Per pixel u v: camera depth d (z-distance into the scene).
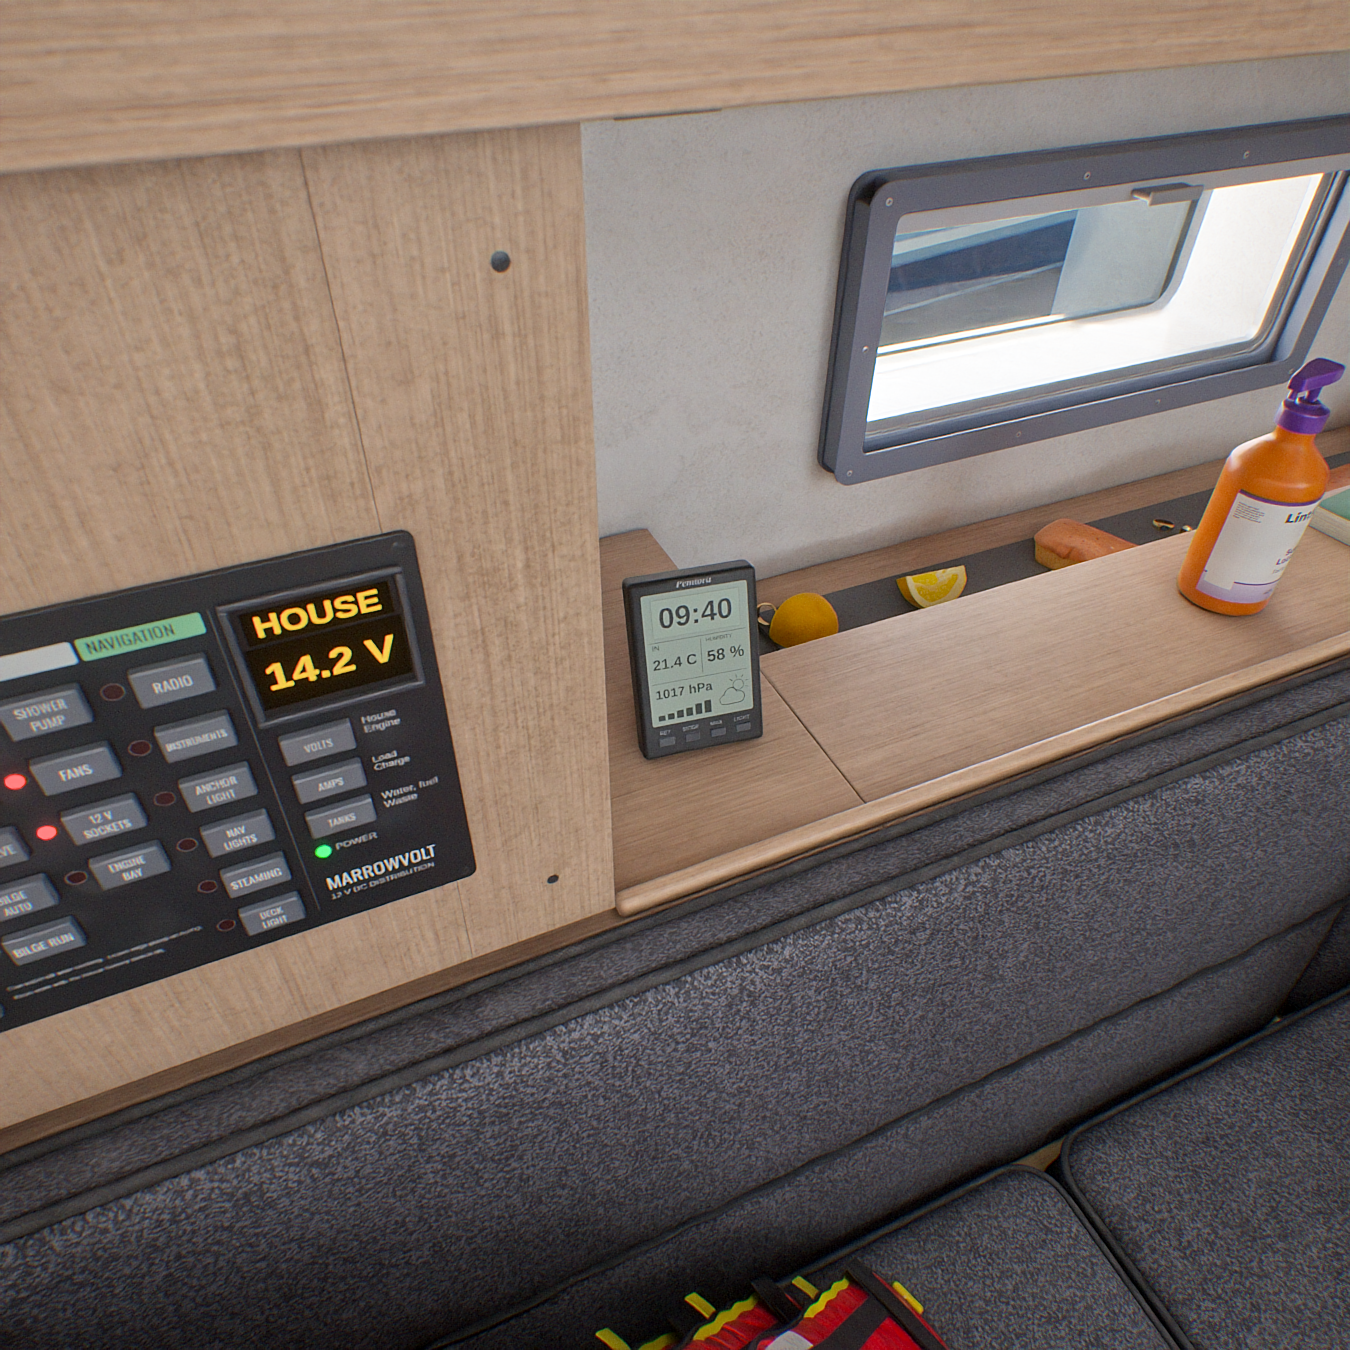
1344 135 0.937
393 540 0.365
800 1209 0.784
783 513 0.983
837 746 0.704
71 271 0.275
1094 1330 0.791
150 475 0.317
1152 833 0.673
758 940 0.568
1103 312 1.216
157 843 0.402
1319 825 0.783
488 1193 0.568
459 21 0.262
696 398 0.859
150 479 0.318
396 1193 0.532
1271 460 0.746
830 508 1.005
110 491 0.315
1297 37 0.376
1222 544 0.790
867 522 1.040
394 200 0.298
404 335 0.324
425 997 0.553
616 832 0.642
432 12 0.258
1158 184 0.888
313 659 0.381
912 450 0.955
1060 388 1.041
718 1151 0.659
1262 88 0.907
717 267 0.792
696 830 0.644
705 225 0.766
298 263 0.298
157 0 0.234
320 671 0.386
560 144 0.308
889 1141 0.790
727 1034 0.583
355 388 0.328
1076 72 0.347
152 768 0.382
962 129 0.807
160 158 0.253
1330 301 1.077
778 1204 0.763
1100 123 0.858
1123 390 1.066
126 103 0.243
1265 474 0.746
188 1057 0.499
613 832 0.642
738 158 0.744
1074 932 0.704
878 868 0.609
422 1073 0.506
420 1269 0.584
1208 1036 0.977
